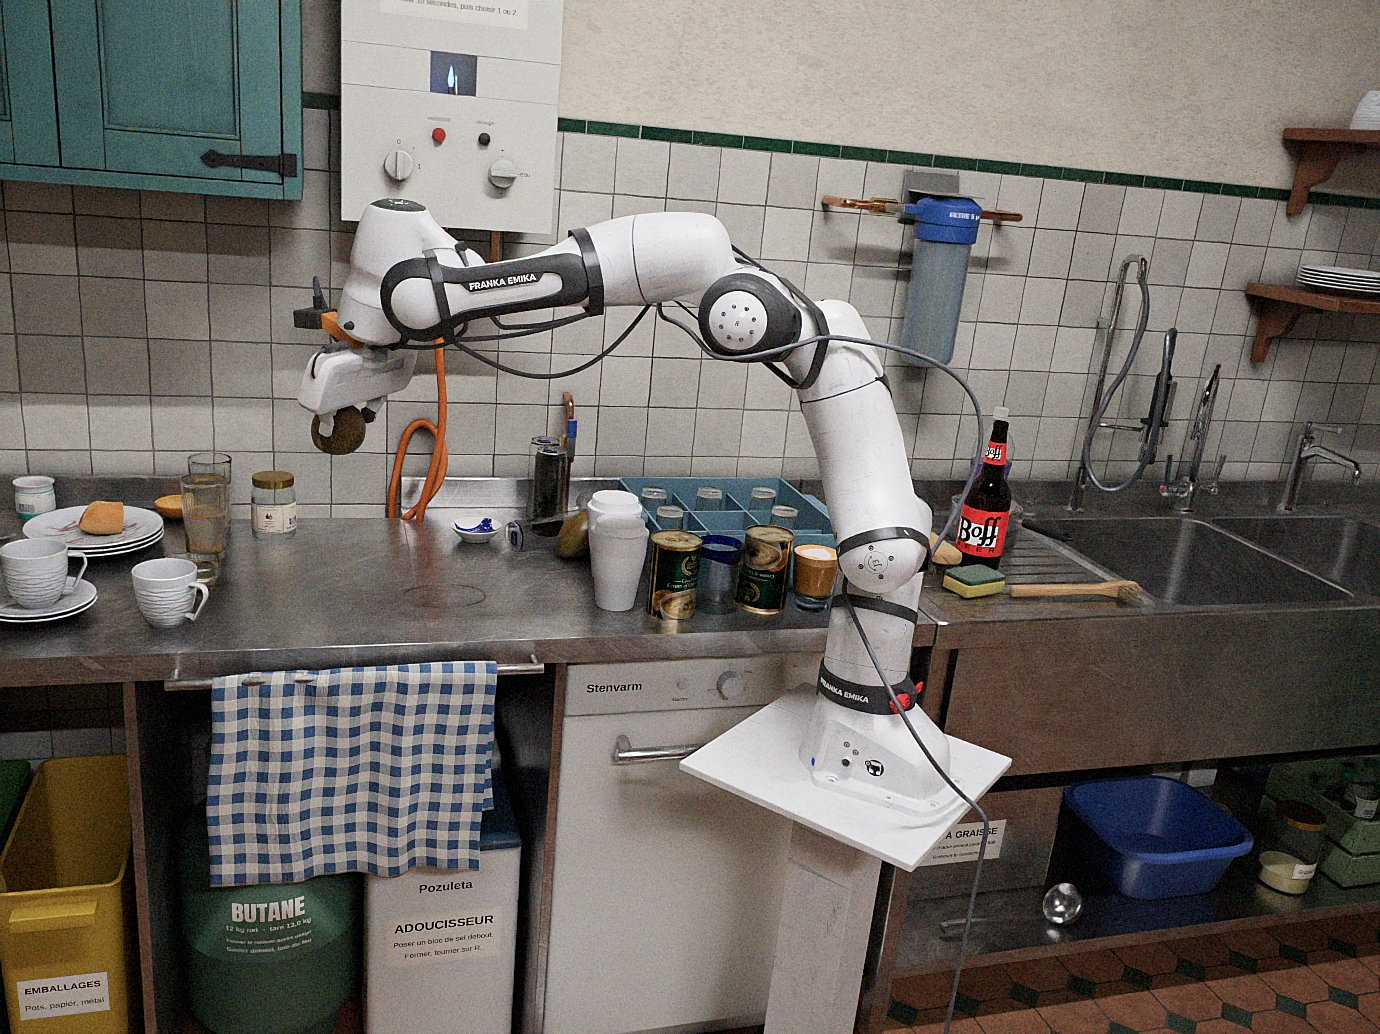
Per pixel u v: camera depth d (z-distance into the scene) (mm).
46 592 1585
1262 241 2580
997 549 2142
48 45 1561
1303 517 2737
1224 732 2167
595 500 1892
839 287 2324
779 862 2016
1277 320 2586
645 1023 2047
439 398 2039
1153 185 2454
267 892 1886
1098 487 2517
